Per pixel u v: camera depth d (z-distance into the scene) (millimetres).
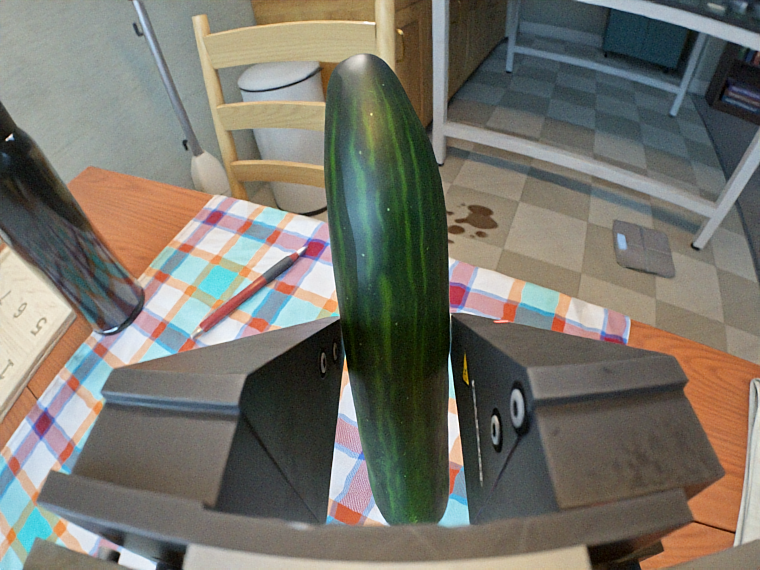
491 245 1371
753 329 1033
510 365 56
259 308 331
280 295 338
